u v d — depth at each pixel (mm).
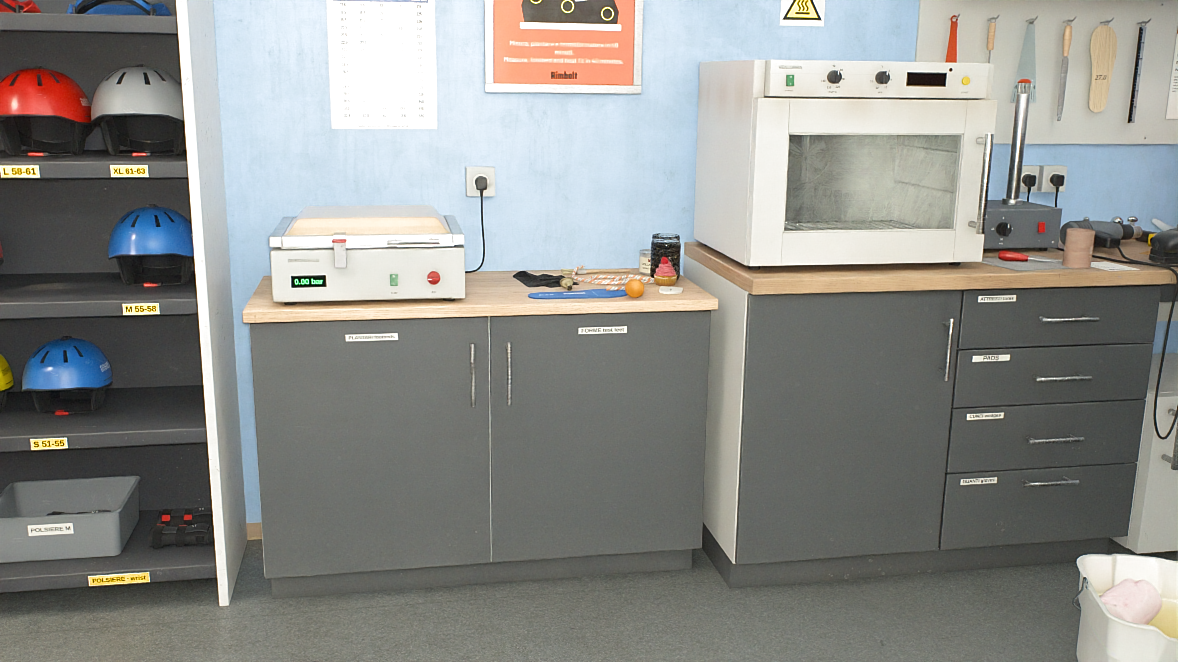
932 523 3028
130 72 2685
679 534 3046
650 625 2827
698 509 3039
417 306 2746
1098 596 2445
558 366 2867
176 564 2870
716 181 3055
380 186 3145
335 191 3125
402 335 2771
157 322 3106
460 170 3177
